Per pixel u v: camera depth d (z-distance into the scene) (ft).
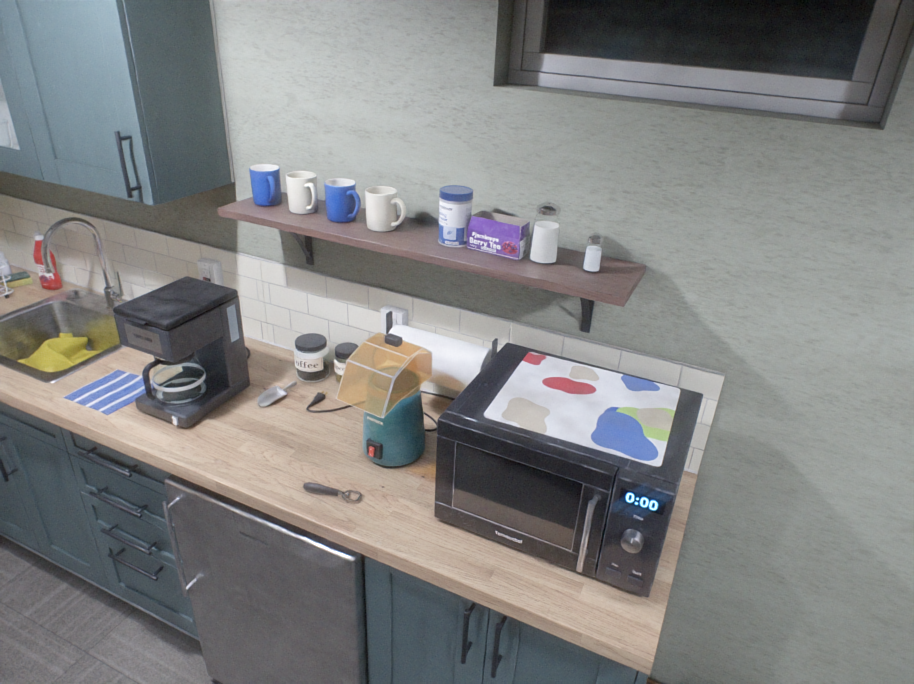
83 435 5.738
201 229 6.884
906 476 4.803
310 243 6.300
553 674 4.607
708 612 6.121
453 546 4.653
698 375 5.142
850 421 4.810
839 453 4.947
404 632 5.171
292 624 5.556
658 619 4.191
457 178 5.355
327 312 6.568
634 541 4.031
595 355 5.462
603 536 4.324
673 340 5.139
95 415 5.808
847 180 4.178
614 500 4.055
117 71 5.139
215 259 6.943
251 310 7.034
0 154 6.218
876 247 4.266
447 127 5.205
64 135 5.756
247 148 6.164
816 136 4.150
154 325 5.232
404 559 4.533
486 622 4.643
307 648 5.617
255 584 5.542
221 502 5.273
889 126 3.965
